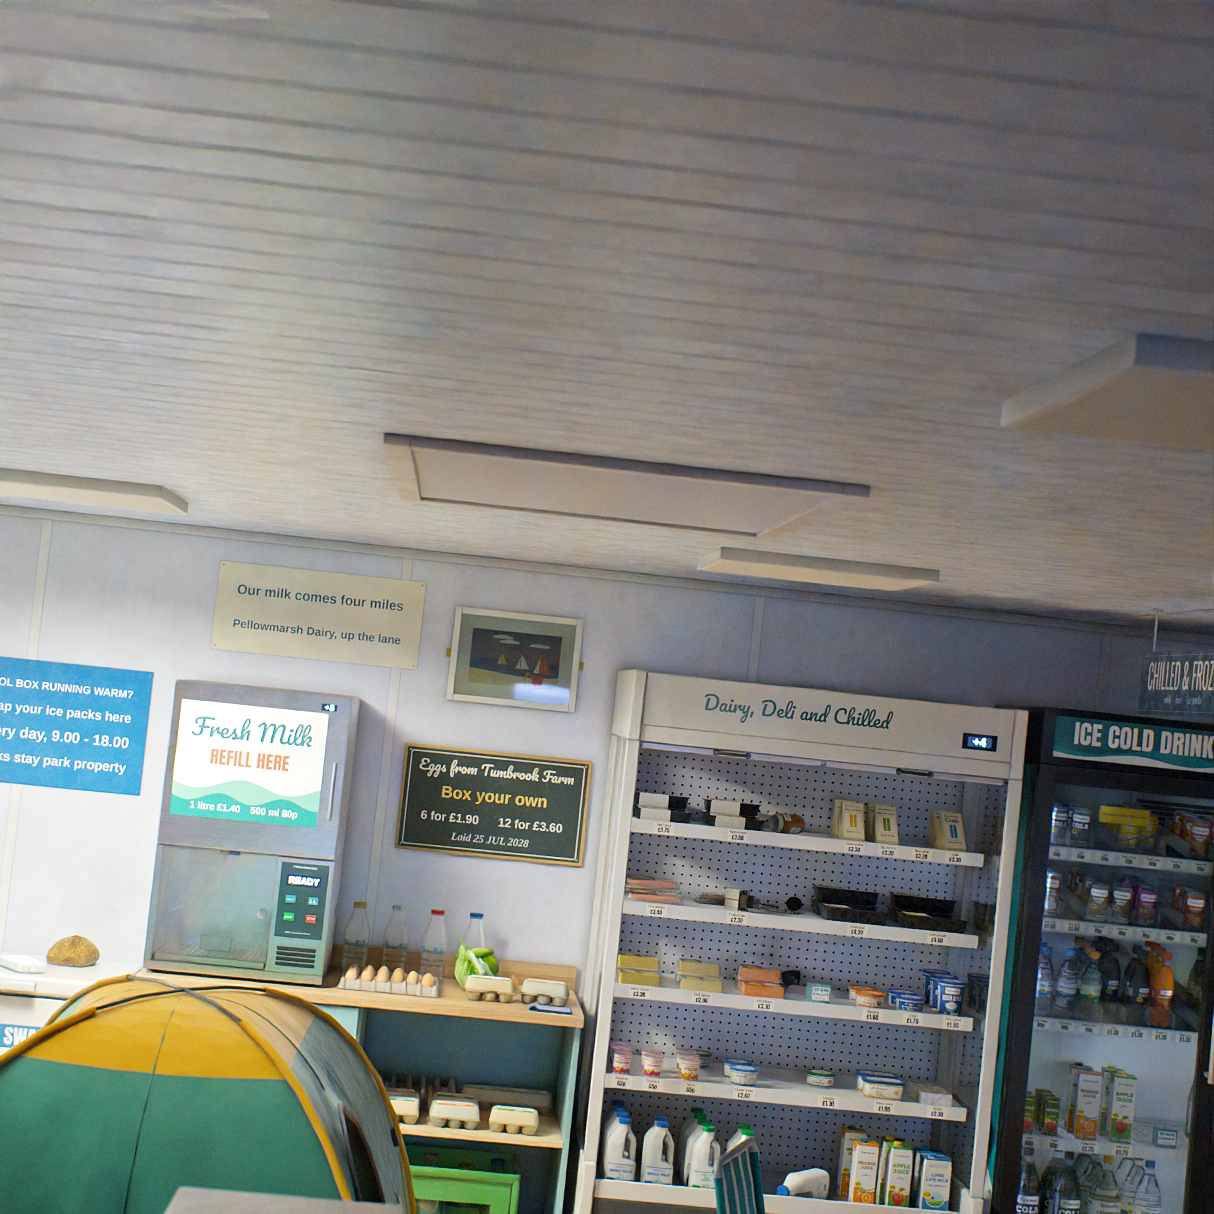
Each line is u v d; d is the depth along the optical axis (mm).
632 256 2323
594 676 8018
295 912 7350
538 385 3377
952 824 7643
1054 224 1987
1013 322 2471
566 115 1786
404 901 7947
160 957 7341
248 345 3275
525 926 7971
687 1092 7378
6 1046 7243
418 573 7991
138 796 7902
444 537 7177
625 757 7253
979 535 5120
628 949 7868
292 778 7358
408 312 2828
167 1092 4376
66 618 7907
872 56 1545
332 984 7479
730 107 1712
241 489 6051
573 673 7995
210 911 7643
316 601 7961
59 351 3570
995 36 1474
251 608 7946
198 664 7931
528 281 2527
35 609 7899
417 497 5417
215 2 1581
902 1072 7914
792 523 5050
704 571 7536
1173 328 2412
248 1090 4390
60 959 7563
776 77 1619
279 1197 2842
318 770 7365
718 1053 7875
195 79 1797
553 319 2766
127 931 7883
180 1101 4360
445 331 2950
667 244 2244
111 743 7898
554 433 3980
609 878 7733
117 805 7896
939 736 7328
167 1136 4293
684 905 7560
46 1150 4238
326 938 7359
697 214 2094
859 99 1654
